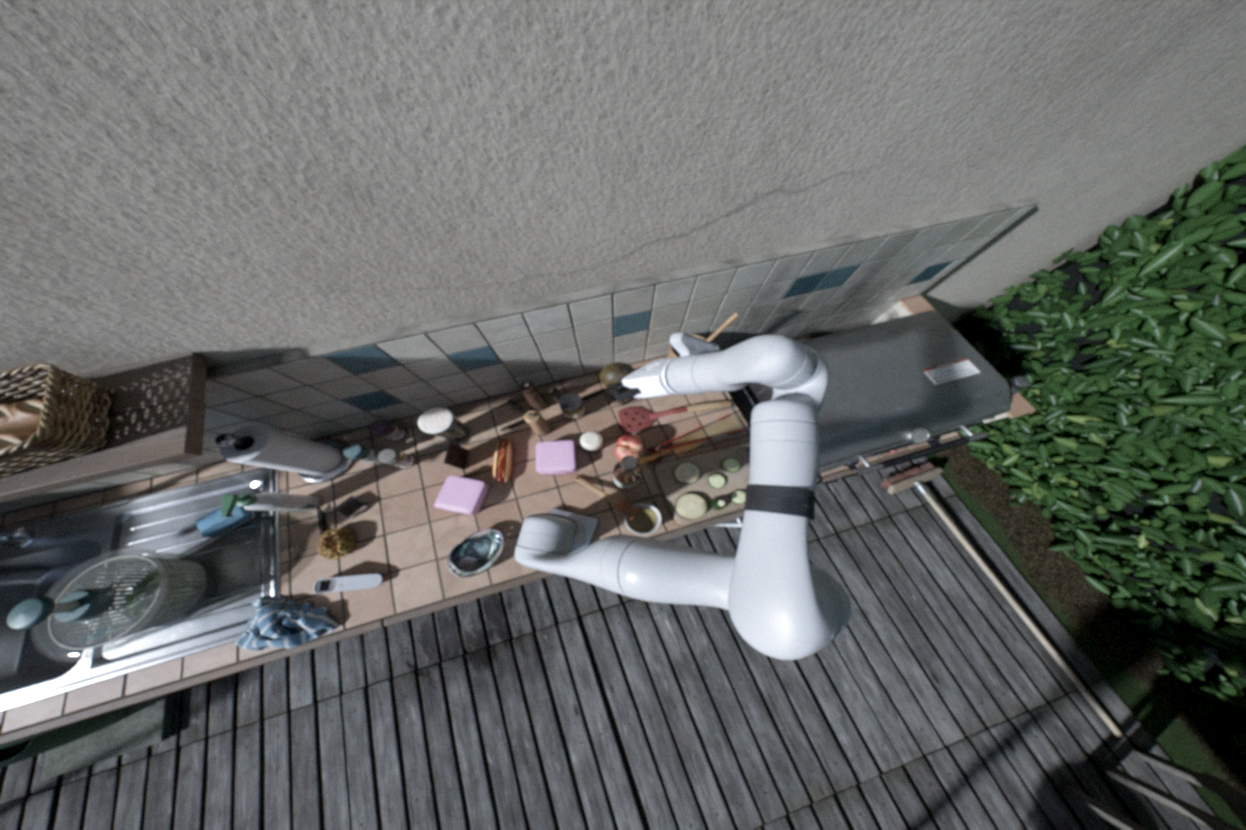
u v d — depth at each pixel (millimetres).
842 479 1899
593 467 1014
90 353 586
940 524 1807
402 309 688
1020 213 949
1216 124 859
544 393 1112
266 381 738
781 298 1028
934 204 847
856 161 655
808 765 1410
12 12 277
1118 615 1654
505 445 1009
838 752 1428
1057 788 1397
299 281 568
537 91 419
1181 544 1358
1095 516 1664
